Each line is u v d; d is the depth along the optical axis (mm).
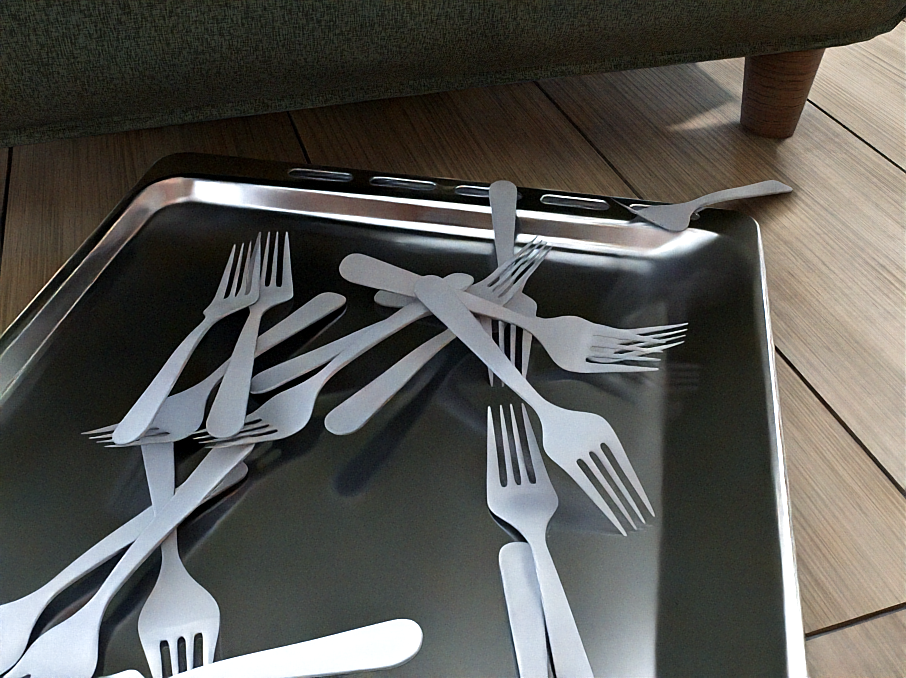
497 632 360
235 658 307
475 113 705
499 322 481
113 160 642
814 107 726
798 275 549
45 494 409
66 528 394
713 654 345
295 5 474
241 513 403
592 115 706
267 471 422
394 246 563
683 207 565
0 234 571
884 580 382
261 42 481
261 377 466
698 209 569
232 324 503
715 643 348
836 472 428
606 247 561
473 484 418
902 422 454
